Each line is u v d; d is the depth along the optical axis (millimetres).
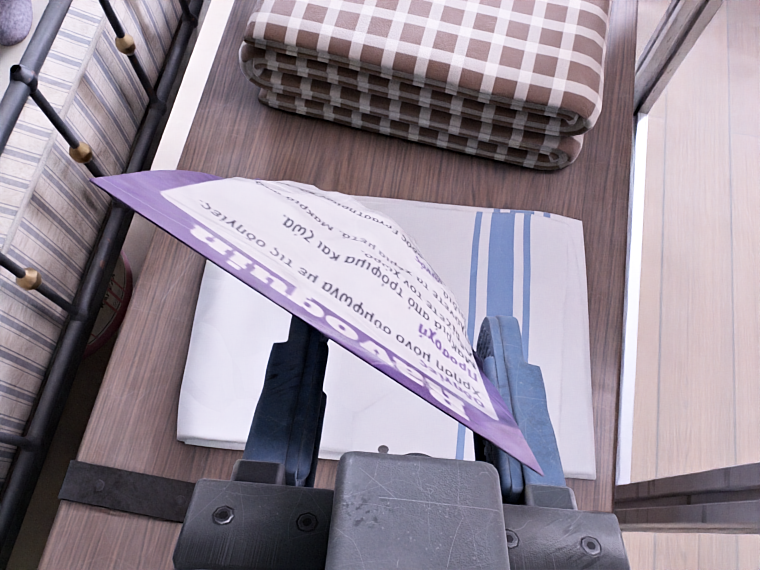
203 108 665
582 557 133
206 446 539
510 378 186
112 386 559
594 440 551
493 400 168
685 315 1187
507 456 165
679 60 957
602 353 579
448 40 557
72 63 673
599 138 662
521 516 140
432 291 191
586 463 538
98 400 555
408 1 572
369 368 563
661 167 1301
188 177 168
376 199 629
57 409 728
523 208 631
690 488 595
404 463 122
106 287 793
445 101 579
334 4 571
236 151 647
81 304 680
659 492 659
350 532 110
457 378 163
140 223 1230
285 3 571
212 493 138
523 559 132
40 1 686
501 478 161
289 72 604
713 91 1372
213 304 554
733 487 526
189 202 149
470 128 605
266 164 642
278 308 582
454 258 602
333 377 559
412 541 109
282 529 133
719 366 1153
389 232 206
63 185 673
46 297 614
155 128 767
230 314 555
